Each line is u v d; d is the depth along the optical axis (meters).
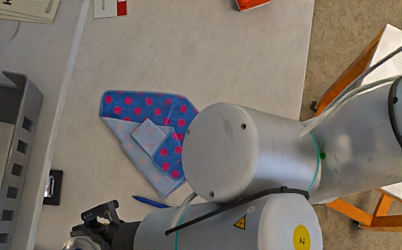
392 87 0.484
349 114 0.510
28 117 0.511
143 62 1.062
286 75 1.058
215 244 0.472
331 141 0.536
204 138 0.507
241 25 1.079
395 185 1.085
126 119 1.037
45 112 0.551
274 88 1.052
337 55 2.010
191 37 1.073
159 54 1.066
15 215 0.520
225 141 0.487
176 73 1.058
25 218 0.528
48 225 0.997
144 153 1.009
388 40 1.150
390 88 0.486
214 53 1.066
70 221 0.999
